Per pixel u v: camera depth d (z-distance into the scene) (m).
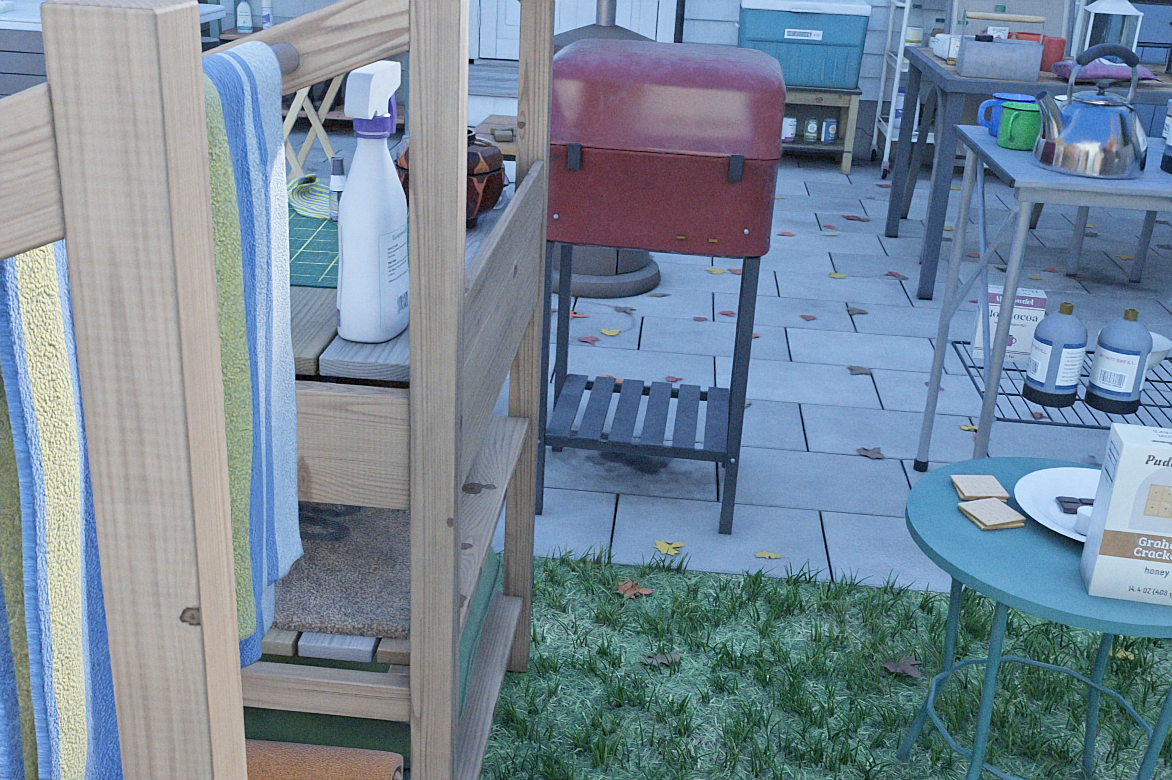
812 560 2.504
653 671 2.124
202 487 0.530
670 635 2.233
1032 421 2.381
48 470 0.658
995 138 2.536
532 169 1.715
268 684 1.311
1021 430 3.184
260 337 0.989
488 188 1.627
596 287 4.003
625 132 2.290
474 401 1.305
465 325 1.196
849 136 5.939
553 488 2.755
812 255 4.628
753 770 1.895
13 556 0.693
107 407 0.507
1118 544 1.424
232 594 0.579
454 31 1.037
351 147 6.010
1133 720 1.986
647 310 3.930
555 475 2.804
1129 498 1.402
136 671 0.554
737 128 2.263
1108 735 2.027
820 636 2.225
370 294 1.227
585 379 2.842
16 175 0.471
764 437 3.059
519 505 1.982
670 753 1.929
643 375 3.405
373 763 1.478
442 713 1.293
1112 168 2.196
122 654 0.551
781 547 2.547
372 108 1.174
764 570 2.457
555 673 2.108
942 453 3.024
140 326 0.492
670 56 2.309
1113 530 1.418
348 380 1.344
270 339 1.007
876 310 4.050
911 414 3.245
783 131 6.041
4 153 0.468
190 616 0.541
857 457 2.978
